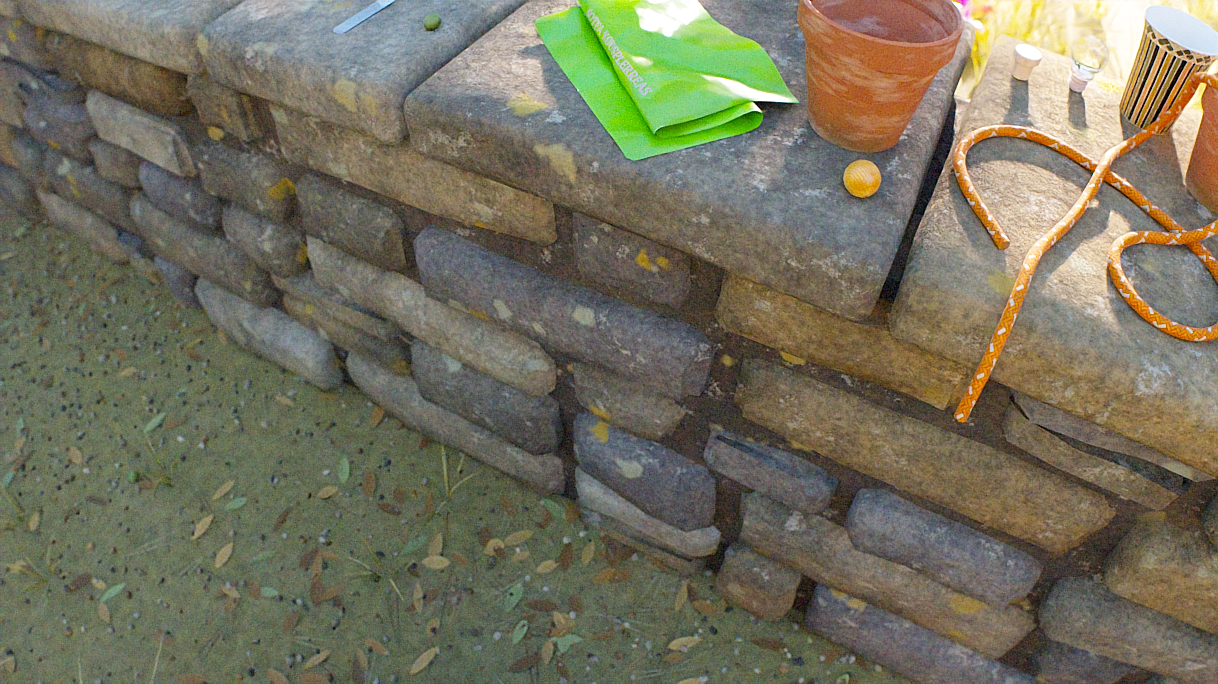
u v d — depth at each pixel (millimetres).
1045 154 677
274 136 980
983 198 635
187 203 1181
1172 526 653
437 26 799
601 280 797
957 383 656
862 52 576
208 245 1243
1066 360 546
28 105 1295
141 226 1330
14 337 1487
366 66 763
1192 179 642
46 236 1678
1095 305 561
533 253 877
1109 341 538
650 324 830
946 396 677
